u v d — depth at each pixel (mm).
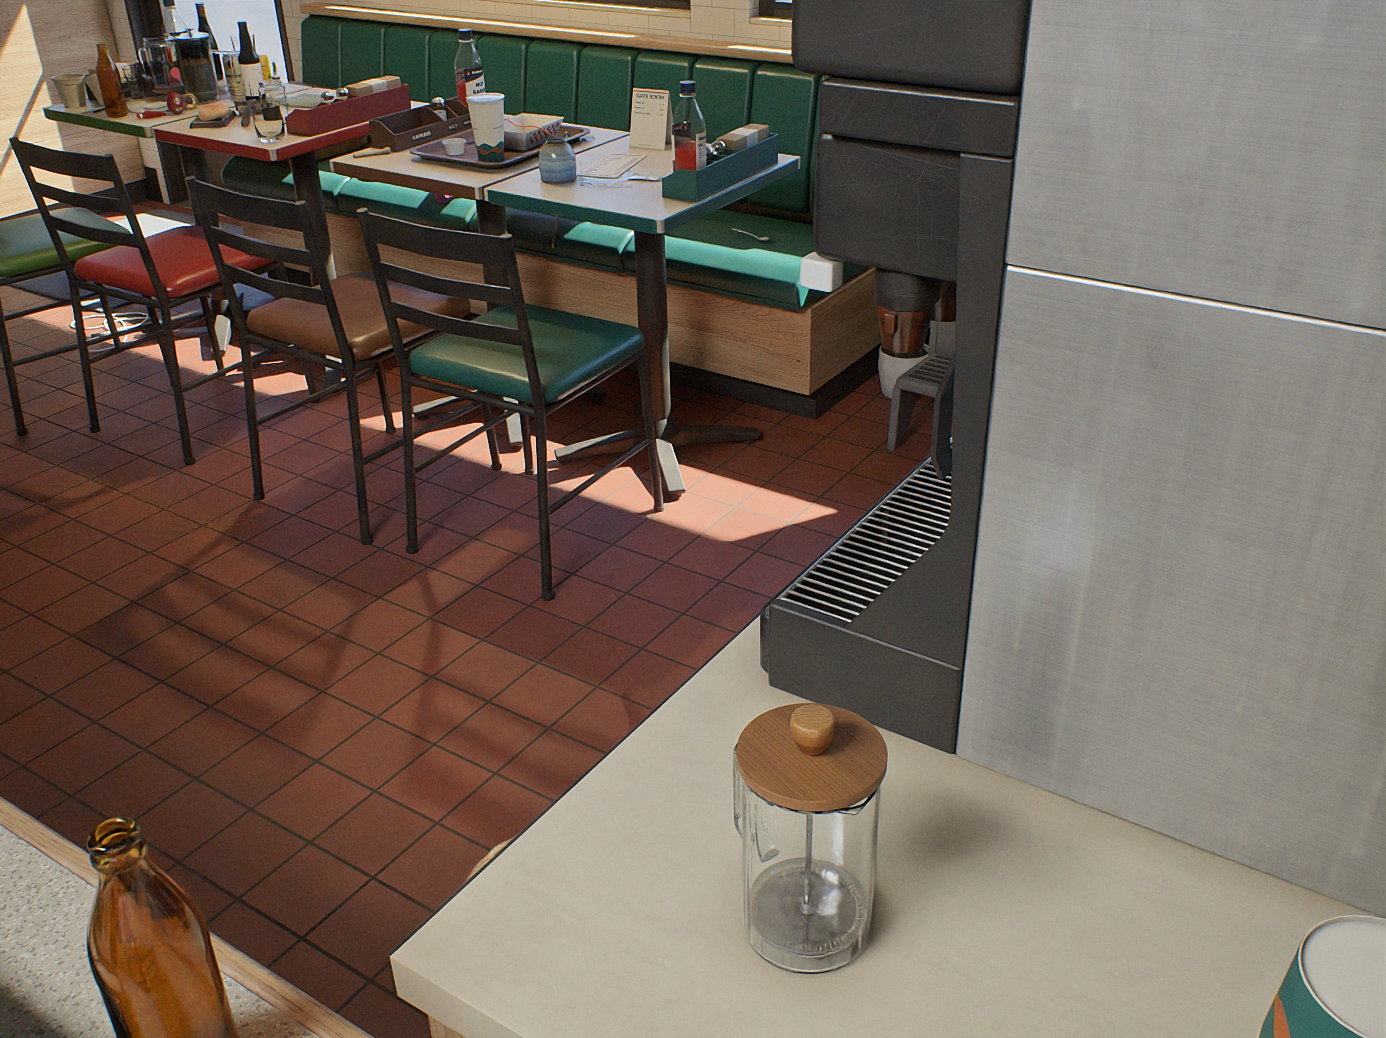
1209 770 885
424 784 2333
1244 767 869
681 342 3682
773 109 3626
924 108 797
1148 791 921
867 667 1020
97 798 2319
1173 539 827
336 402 3781
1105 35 720
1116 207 757
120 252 3475
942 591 947
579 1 4030
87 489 3343
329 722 2492
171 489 3334
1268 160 700
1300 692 823
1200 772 890
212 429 3640
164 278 3298
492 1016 808
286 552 3048
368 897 2099
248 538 3108
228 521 3182
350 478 3366
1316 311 720
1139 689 889
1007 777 990
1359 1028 501
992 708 968
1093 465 836
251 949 2010
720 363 3635
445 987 828
